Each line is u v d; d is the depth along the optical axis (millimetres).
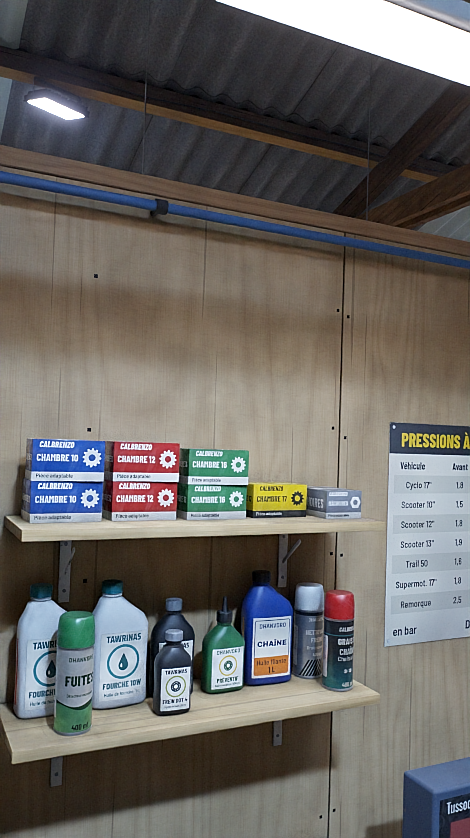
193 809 1500
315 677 1531
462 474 1847
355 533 1696
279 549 1597
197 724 1269
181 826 1487
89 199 1423
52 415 1383
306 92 4505
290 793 1605
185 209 1454
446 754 1810
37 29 3817
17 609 1348
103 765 1416
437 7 999
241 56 4178
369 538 1714
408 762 1755
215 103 4422
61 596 1379
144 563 1461
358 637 1695
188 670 1312
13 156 1359
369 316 1726
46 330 1381
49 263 1386
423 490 1788
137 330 1463
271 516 1453
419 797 1445
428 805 1420
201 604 1516
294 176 5209
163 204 1427
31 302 1369
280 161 5027
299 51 4144
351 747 1681
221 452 1391
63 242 1398
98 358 1426
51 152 4718
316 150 4731
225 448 1548
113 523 1267
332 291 1679
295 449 1626
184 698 1307
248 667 1469
